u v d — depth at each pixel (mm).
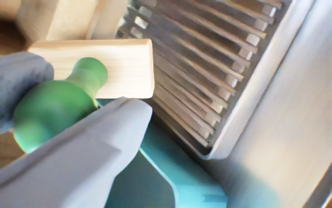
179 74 340
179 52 316
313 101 245
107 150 92
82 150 87
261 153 268
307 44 255
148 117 132
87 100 123
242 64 265
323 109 240
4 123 125
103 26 460
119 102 124
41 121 116
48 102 115
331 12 246
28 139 119
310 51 253
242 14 298
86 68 155
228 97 274
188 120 322
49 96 116
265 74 262
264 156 266
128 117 116
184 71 308
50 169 76
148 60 163
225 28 308
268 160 263
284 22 247
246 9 268
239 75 264
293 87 258
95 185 80
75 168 80
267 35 254
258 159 269
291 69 261
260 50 258
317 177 235
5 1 685
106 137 99
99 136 97
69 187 74
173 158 286
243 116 271
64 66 166
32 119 116
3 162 959
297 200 243
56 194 71
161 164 262
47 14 469
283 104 261
